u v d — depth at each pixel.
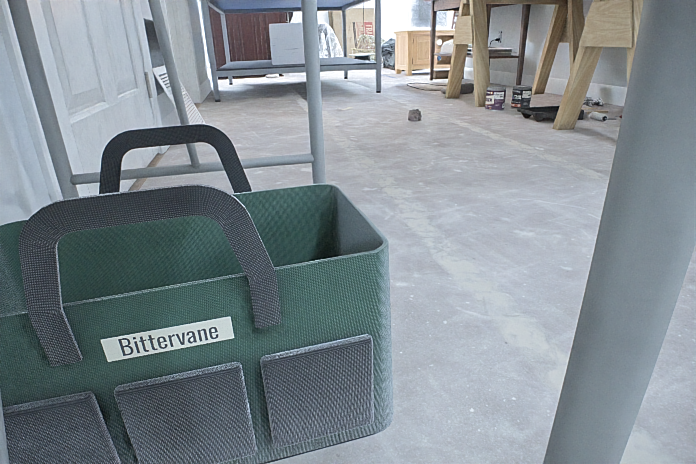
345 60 3.816
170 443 0.375
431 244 0.887
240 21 5.033
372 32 8.015
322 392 0.403
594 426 0.136
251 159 0.745
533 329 0.621
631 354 0.122
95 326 0.329
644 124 0.102
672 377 0.522
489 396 0.508
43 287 0.294
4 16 0.648
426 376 0.543
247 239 0.323
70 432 0.341
